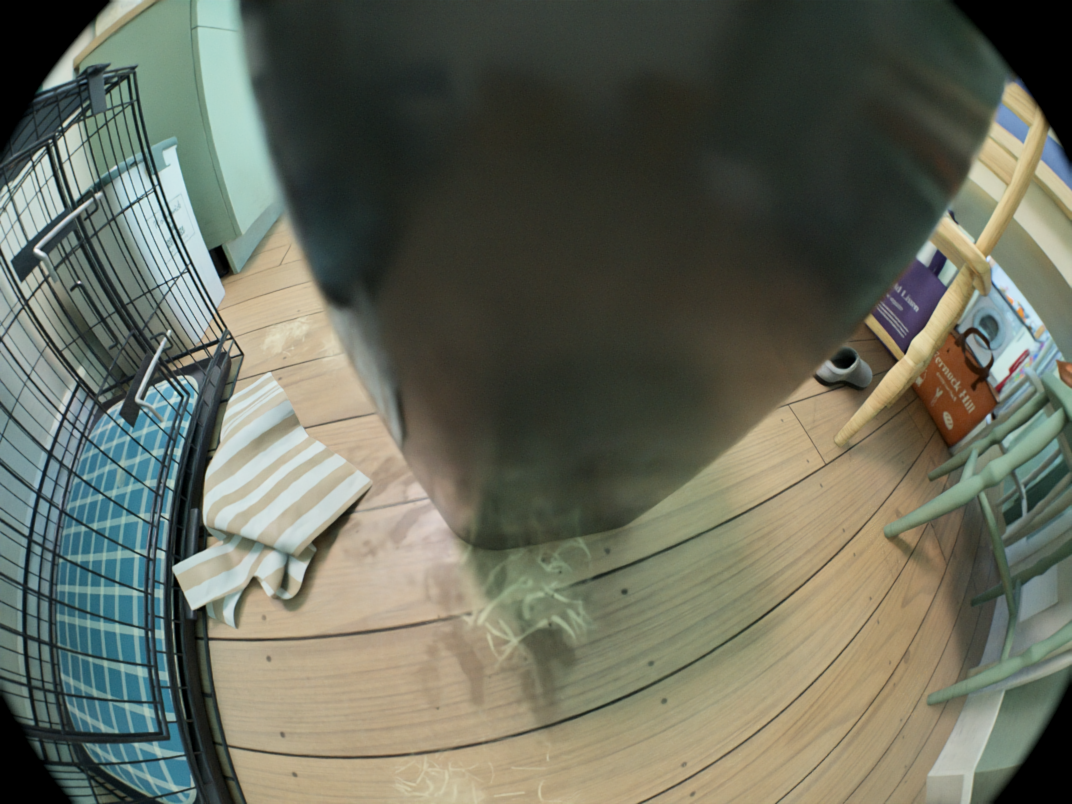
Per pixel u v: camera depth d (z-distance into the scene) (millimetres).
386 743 209
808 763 179
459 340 77
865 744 167
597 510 248
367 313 71
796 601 317
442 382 90
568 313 75
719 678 268
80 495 196
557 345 84
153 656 123
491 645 284
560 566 337
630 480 198
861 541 366
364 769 185
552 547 348
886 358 738
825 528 379
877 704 203
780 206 52
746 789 177
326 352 476
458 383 91
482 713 242
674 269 67
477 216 51
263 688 209
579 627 301
